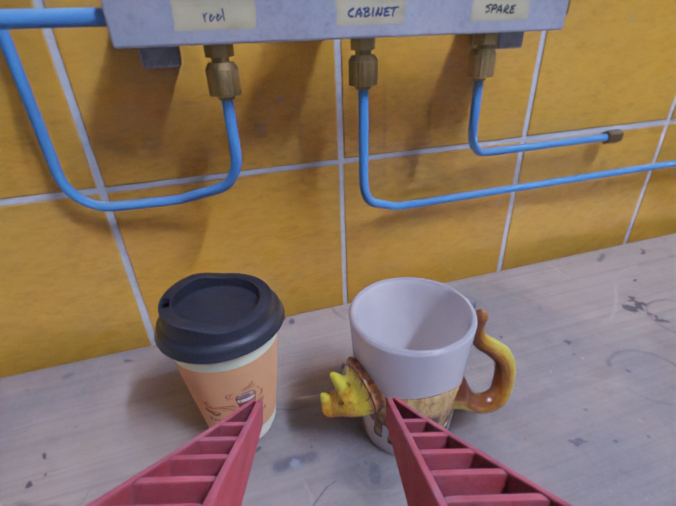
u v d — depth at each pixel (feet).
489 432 1.018
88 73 0.997
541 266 1.670
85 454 0.991
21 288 1.187
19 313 1.219
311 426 1.044
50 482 0.933
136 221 1.197
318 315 1.430
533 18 1.027
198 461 0.315
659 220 1.932
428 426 0.390
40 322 1.251
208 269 1.340
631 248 1.778
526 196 1.610
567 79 1.418
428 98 1.295
